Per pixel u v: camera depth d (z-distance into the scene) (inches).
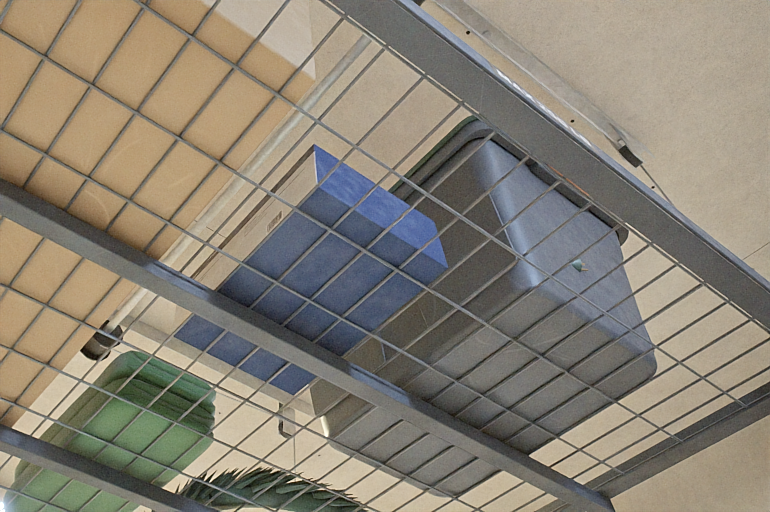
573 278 35.59
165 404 39.53
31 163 28.83
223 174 29.05
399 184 43.48
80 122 27.67
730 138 56.15
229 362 35.84
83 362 72.66
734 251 63.02
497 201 36.95
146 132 27.91
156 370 40.88
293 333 33.72
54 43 25.58
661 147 56.71
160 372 40.97
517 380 36.43
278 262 31.85
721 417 39.12
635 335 36.01
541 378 36.32
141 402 38.32
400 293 32.89
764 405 36.73
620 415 76.83
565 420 38.32
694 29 50.84
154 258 31.78
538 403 37.50
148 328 68.94
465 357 35.44
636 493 81.41
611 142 53.87
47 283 32.76
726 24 50.59
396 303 33.28
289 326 34.26
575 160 27.95
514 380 36.43
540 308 33.37
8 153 28.56
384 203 32.50
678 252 30.69
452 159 40.86
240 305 32.66
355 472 83.64
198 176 29.12
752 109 54.60
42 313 33.92
